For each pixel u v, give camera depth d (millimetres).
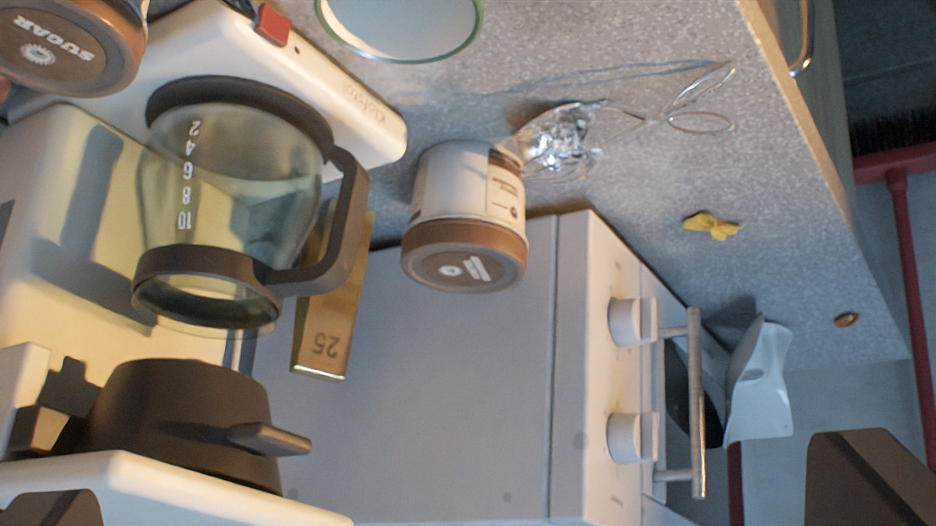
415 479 767
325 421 842
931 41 1700
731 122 593
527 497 708
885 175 1595
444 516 739
